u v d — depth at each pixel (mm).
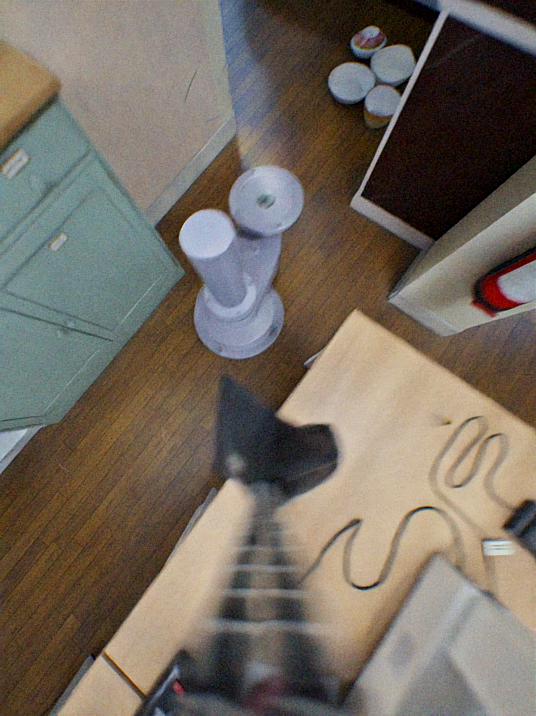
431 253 1172
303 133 1535
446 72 790
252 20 1694
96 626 1151
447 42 742
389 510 511
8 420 1022
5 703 1119
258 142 1538
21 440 1252
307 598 77
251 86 1608
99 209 797
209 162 1518
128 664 487
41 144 588
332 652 61
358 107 1549
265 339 1110
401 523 507
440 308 1152
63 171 655
